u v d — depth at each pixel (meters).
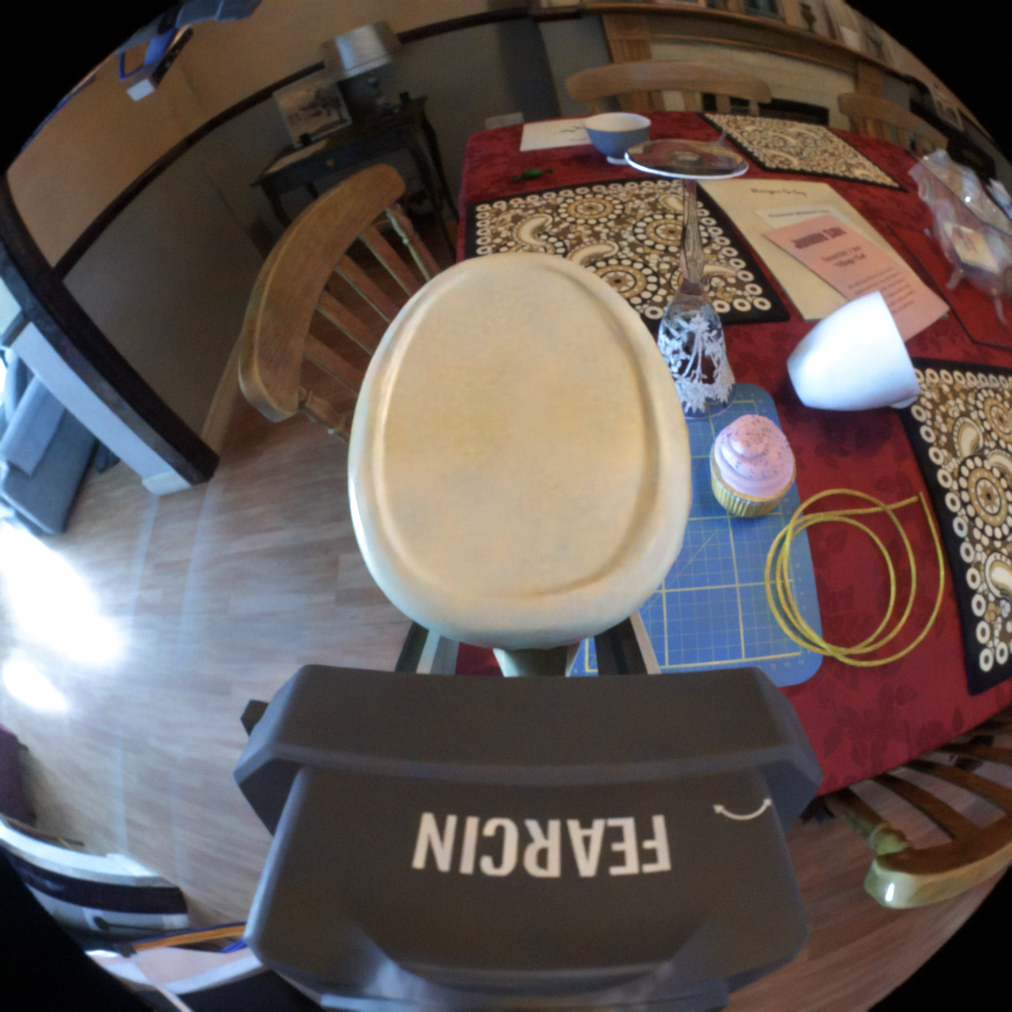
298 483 1.446
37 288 0.710
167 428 1.338
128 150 0.914
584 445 0.109
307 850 0.059
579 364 0.114
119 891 0.647
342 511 1.360
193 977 0.162
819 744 0.255
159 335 1.296
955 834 0.180
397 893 0.054
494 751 0.077
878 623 0.278
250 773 0.078
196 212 1.400
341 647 1.176
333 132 1.393
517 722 0.083
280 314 0.478
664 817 0.066
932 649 0.255
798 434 0.357
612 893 0.054
